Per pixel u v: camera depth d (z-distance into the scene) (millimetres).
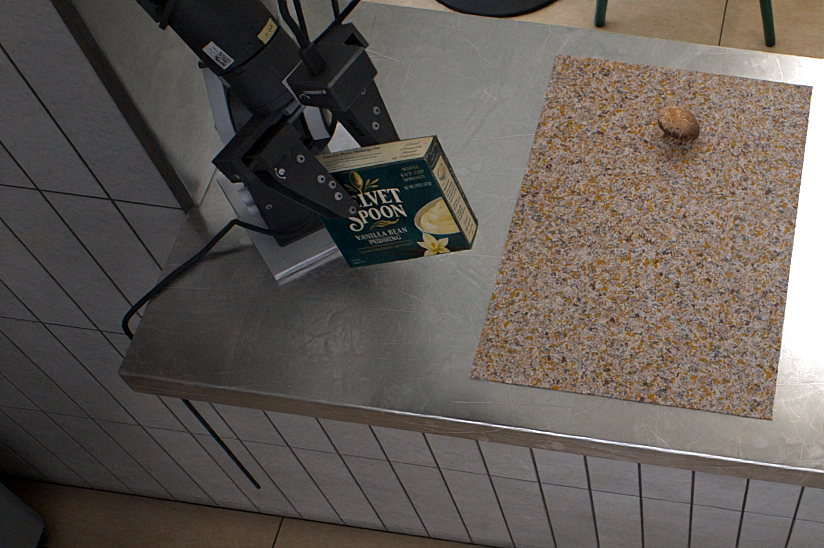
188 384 1027
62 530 1947
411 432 1556
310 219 1061
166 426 1666
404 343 1051
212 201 1121
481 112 1185
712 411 1027
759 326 1069
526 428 1014
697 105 1196
